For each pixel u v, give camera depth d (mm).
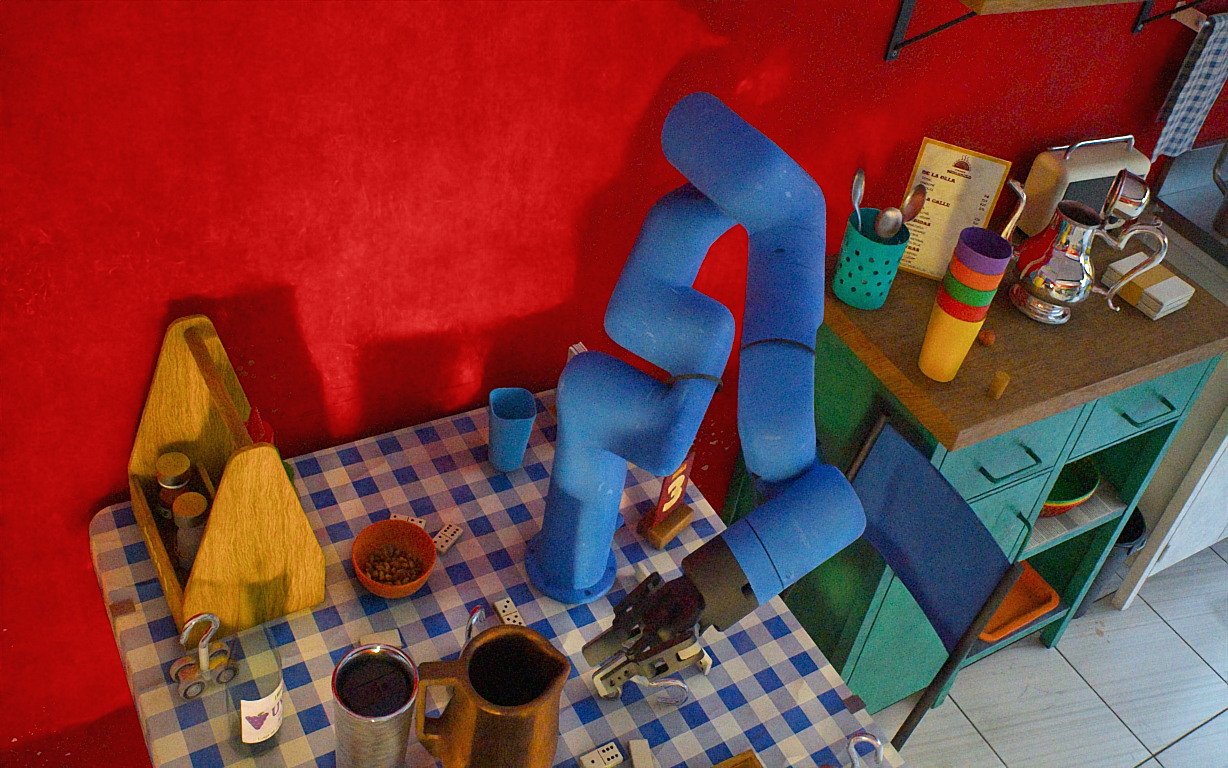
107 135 1225
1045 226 2151
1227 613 2856
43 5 1120
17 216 1223
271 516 1294
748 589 1094
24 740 1657
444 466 1639
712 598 1082
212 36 1225
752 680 1465
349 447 1630
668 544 1611
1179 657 2713
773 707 1441
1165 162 2477
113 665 1667
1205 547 2862
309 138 1355
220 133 1292
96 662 1646
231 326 1445
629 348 1376
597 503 1420
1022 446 1936
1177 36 2227
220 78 1256
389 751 1160
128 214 1288
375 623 1419
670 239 1354
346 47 1315
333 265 1476
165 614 1370
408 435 1671
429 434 1681
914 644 2180
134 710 1743
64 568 1520
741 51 1642
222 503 1242
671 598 1119
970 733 2431
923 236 1990
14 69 1139
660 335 1337
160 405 1401
